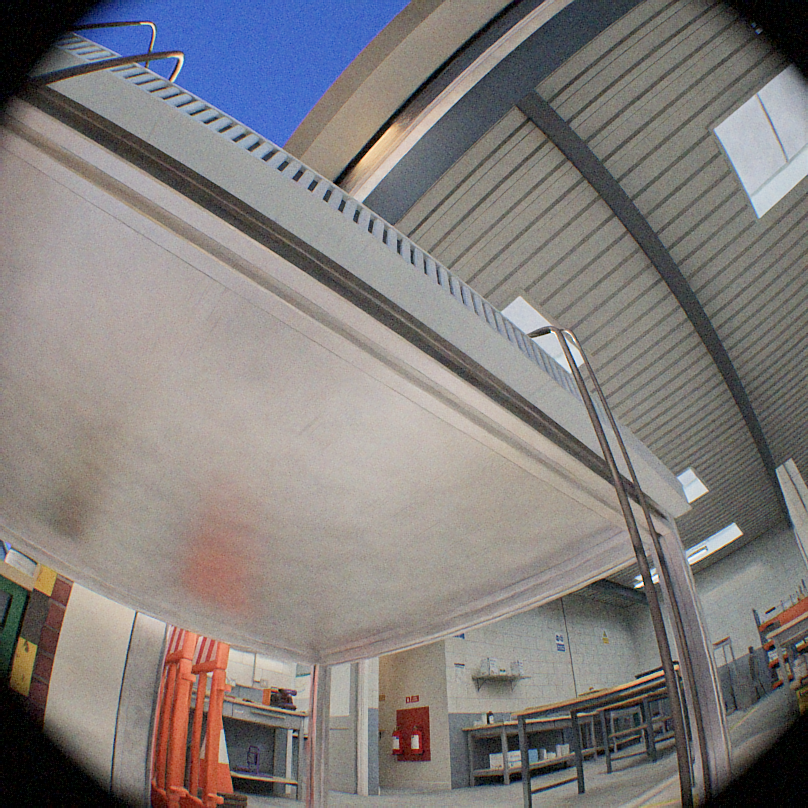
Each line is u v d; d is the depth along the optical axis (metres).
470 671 5.309
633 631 8.861
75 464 0.489
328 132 1.726
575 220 3.023
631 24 1.936
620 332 3.761
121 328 0.345
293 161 0.271
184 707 1.050
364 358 0.325
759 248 3.063
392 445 0.457
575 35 1.376
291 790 3.040
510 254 3.236
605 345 3.854
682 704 1.622
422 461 0.476
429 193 2.933
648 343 3.858
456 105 1.653
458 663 5.275
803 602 2.303
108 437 0.448
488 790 3.318
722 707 0.355
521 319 4.032
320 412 0.423
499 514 0.557
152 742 0.708
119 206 0.228
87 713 0.638
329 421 0.431
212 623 0.910
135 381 0.389
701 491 5.835
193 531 0.594
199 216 0.242
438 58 1.498
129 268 0.305
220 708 1.133
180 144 0.221
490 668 5.236
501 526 0.579
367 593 0.738
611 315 3.648
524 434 0.386
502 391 0.386
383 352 0.334
